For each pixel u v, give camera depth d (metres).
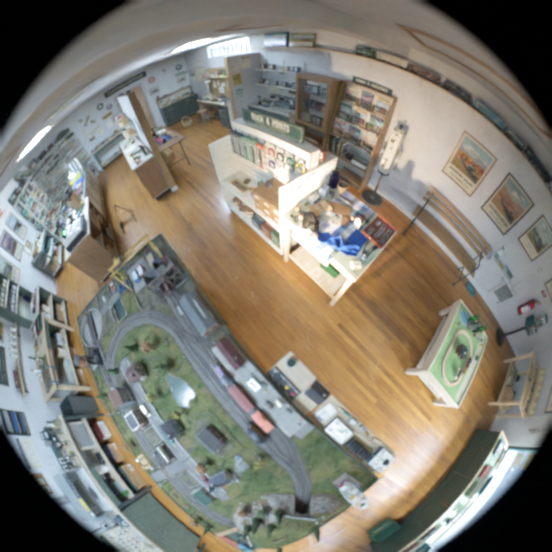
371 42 0.784
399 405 1.751
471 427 1.348
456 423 1.464
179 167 3.624
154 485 1.288
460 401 1.267
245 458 0.999
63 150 2.645
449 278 2.373
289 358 1.293
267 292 2.400
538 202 0.622
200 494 0.778
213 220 2.894
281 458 0.992
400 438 1.560
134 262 1.661
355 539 0.810
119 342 1.340
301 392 1.241
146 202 3.226
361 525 0.965
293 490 0.868
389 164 2.232
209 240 2.743
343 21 0.447
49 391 1.030
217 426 1.102
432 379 1.463
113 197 3.481
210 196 3.126
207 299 1.718
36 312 1.414
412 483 1.187
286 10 0.328
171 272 1.596
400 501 1.068
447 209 2.056
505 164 0.877
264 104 2.968
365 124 2.168
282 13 0.345
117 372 1.205
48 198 2.744
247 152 1.955
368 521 0.986
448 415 1.554
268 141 1.671
